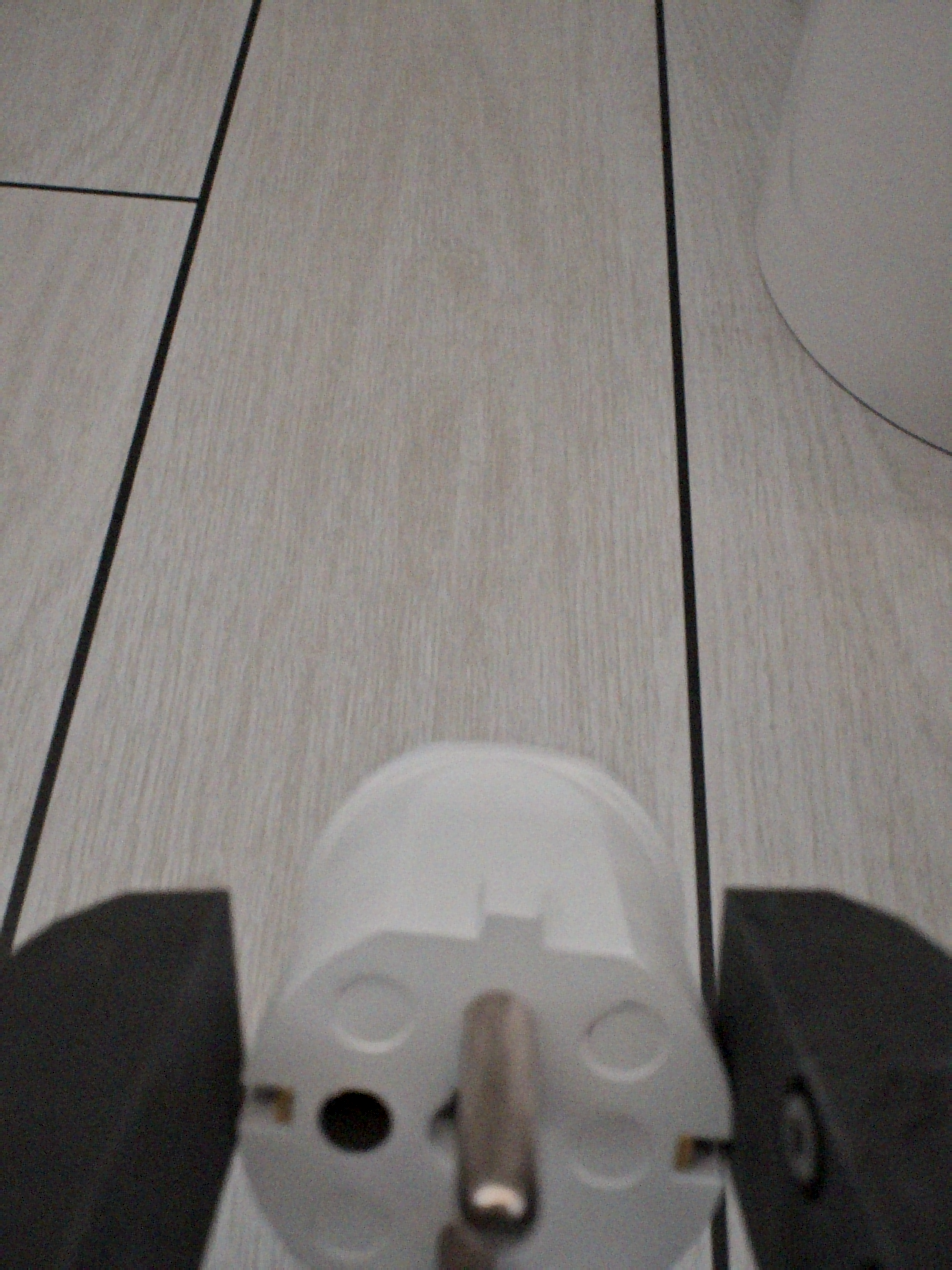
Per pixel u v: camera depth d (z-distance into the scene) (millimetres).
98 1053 75
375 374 360
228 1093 95
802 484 349
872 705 311
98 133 411
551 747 298
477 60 448
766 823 291
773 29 473
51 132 410
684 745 301
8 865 273
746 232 406
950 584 334
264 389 354
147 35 443
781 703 310
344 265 385
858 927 90
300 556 324
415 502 336
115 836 279
